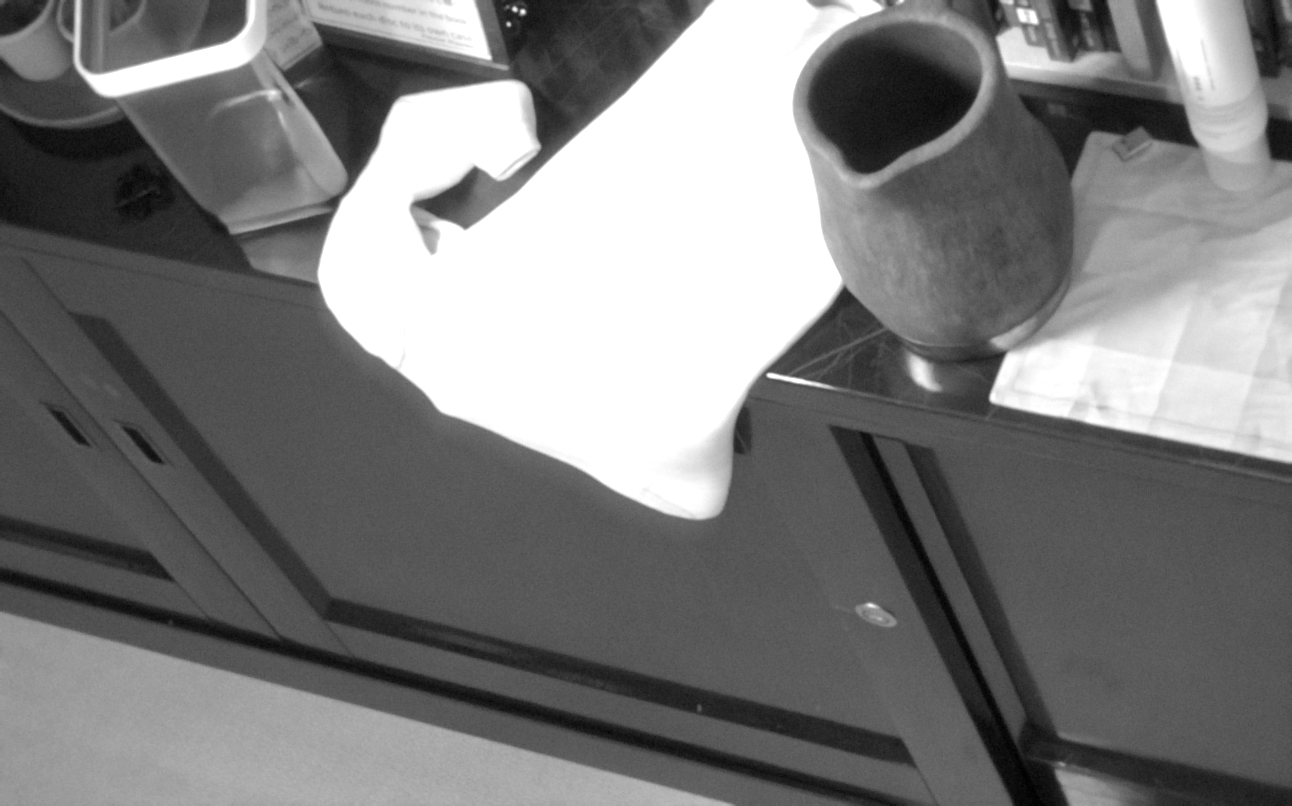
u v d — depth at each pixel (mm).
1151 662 2031
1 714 2690
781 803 2405
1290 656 1944
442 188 1866
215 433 2215
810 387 1753
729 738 2342
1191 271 1716
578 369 1813
